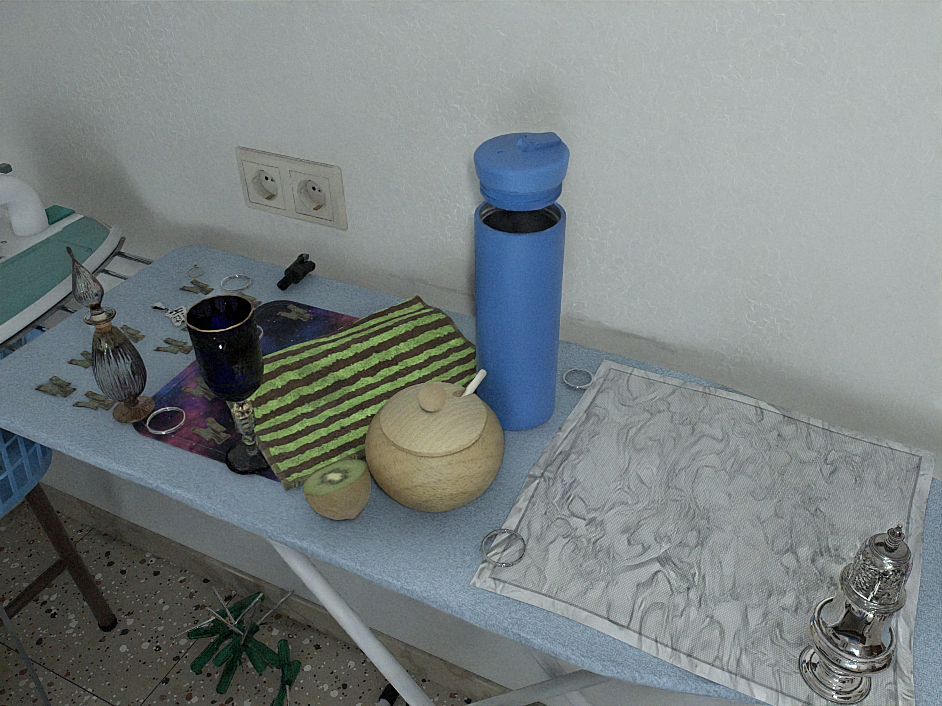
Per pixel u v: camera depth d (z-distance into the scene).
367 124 0.881
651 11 0.686
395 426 0.619
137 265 1.207
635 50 0.710
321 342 0.810
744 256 0.770
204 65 0.938
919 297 0.718
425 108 0.837
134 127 1.047
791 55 0.657
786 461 0.695
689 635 0.560
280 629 1.576
